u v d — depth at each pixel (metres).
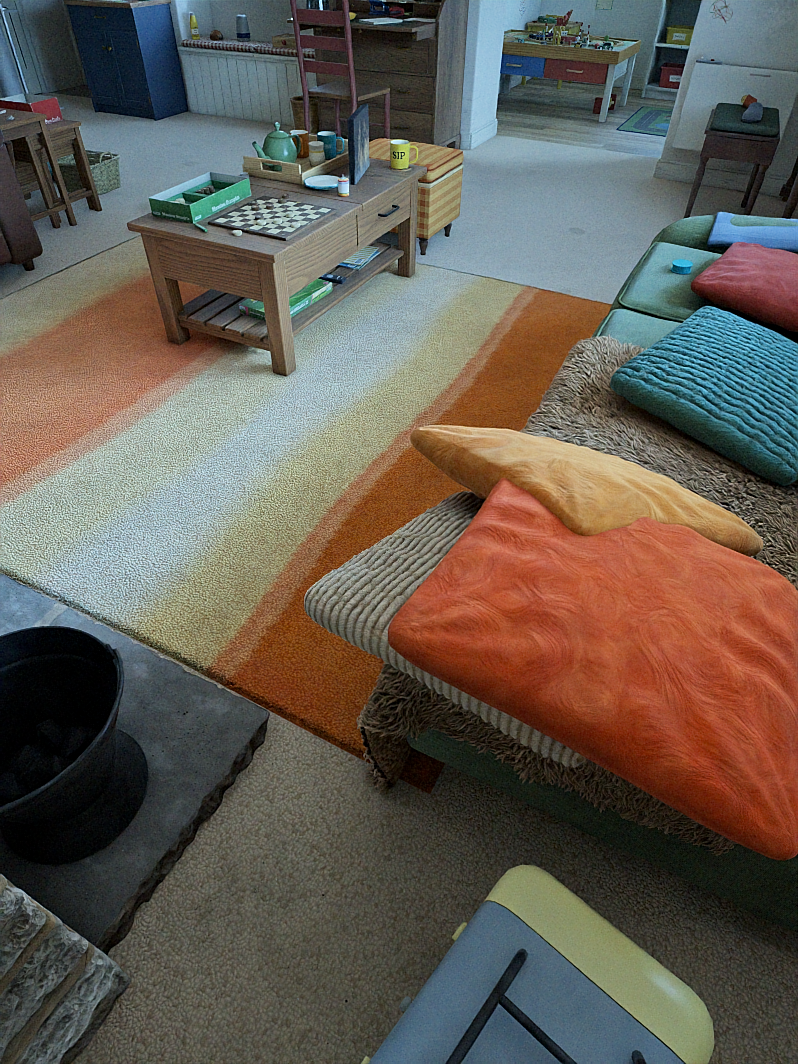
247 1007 0.985
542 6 6.219
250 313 2.372
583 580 0.674
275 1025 0.969
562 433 1.306
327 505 1.809
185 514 1.778
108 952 1.035
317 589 0.856
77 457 1.958
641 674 0.603
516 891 0.605
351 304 2.726
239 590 1.584
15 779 1.063
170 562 1.648
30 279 2.914
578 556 0.705
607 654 0.609
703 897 1.101
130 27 4.730
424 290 2.833
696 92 3.680
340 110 4.347
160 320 2.612
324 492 1.848
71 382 2.267
